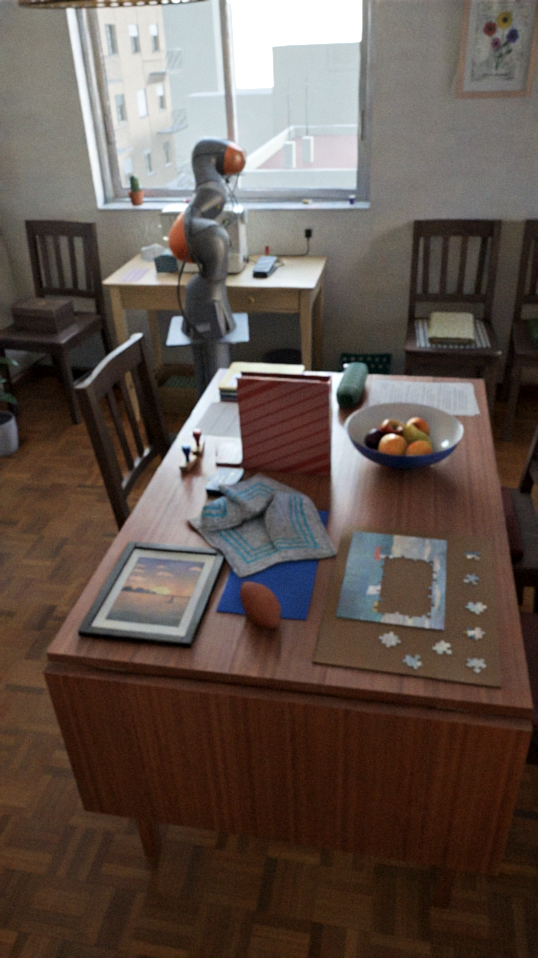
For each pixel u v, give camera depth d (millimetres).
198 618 1342
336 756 1269
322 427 1705
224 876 1699
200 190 2847
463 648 1265
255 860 1729
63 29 3296
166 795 1430
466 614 1337
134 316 3995
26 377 4197
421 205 3414
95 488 3199
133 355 2184
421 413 1889
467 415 2027
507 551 1498
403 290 3643
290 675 1232
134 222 3713
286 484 1755
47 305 3613
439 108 3186
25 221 3735
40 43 3345
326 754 1271
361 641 1289
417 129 3246
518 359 3194
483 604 1359
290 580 1442
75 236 3702
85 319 3773
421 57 3097
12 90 3479
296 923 1603
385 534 1555
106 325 3880
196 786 1395
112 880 1702
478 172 3293
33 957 1565
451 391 2162
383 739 1222
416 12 3015
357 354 3800
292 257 3584
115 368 2096
